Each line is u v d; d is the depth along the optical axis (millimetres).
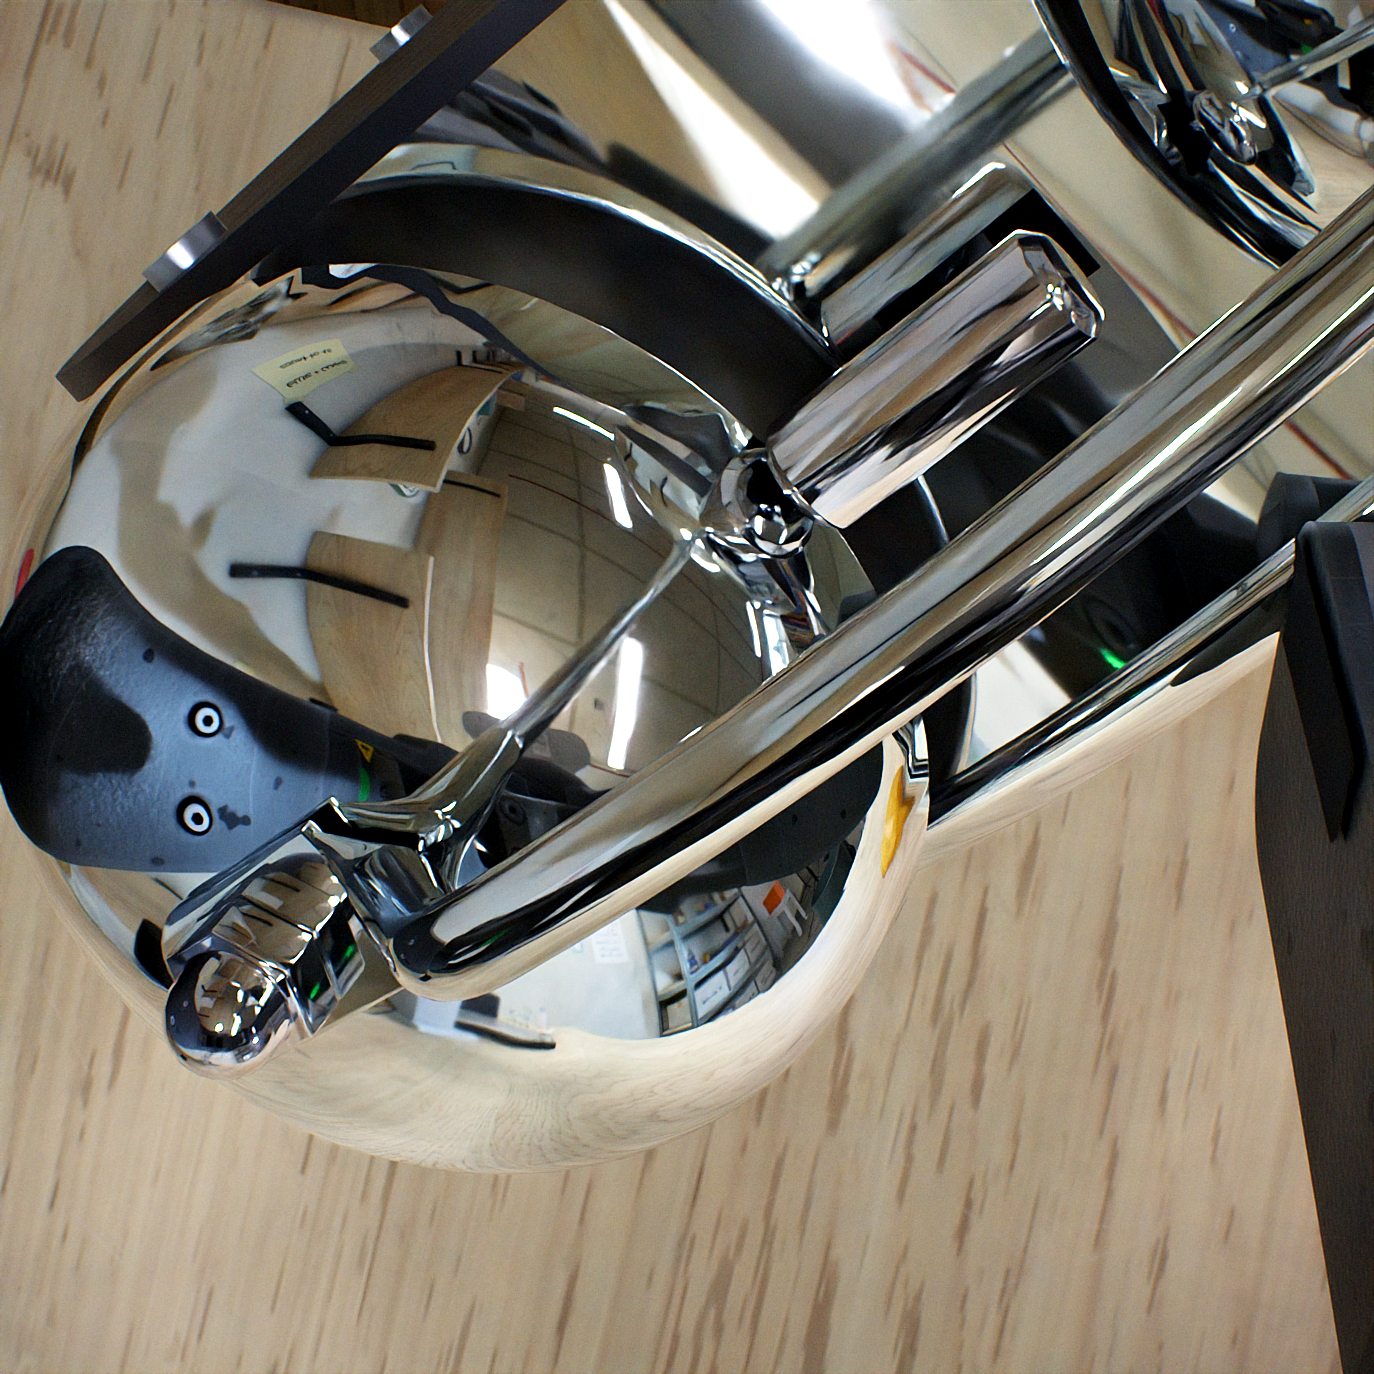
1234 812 338
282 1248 329
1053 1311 330
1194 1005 335
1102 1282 331
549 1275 329
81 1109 330
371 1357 327
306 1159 330
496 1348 328
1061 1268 331
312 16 348
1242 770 339
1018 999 335
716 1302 329
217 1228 329
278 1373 327
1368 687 147
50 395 341
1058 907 336
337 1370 327
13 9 347
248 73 346
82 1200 329
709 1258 330
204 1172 330
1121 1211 332
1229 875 337
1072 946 336
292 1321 328
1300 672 157
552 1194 330
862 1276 330
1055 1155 333
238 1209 329
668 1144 332
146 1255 328
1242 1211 332
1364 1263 143
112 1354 327
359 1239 329
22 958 332
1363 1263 143
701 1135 332
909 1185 332
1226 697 340
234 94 346
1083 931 336
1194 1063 334
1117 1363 330
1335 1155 149
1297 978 159
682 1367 328
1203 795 338
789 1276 330
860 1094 333
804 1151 332
